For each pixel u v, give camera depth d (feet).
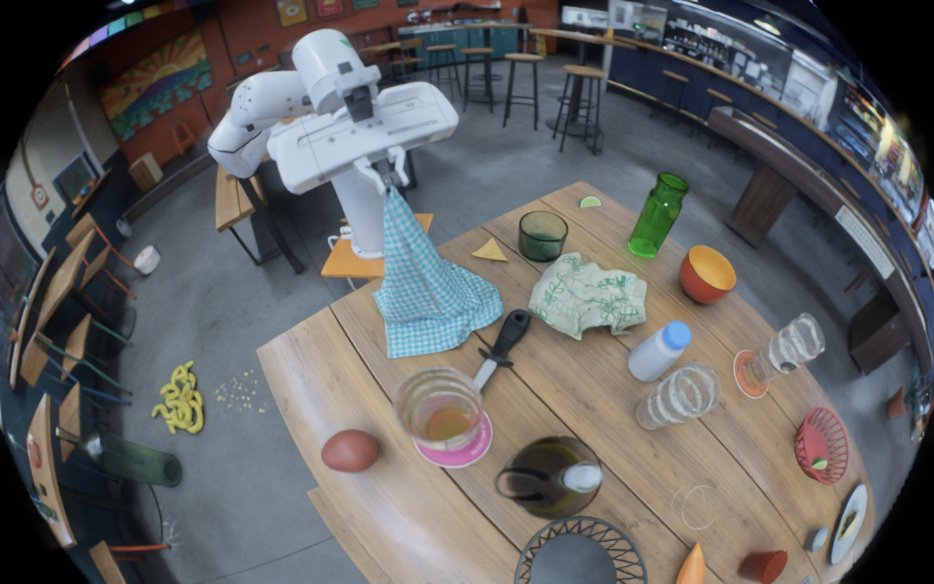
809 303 4.216
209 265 5.507
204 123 10.222
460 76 12.949
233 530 2.569
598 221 1.996
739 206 4.994
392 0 10.410
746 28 6.061
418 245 1.192
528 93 10.686
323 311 1.655
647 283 1.677
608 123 8.792
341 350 1.512
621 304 1.415
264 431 3.506
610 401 1.300
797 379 1.189
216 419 3.553
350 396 1.371
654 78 9.449
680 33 10.205
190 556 2.093
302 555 2.515
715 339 1.430
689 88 8.443
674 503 0.968
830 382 3.086
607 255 1.810
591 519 0.878
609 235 1.914
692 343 1.431
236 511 2.757
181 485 2.824
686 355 1.394
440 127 0.985
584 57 6.055
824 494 0.663
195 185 8.374
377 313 1.633
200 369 4.042
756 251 5.141
